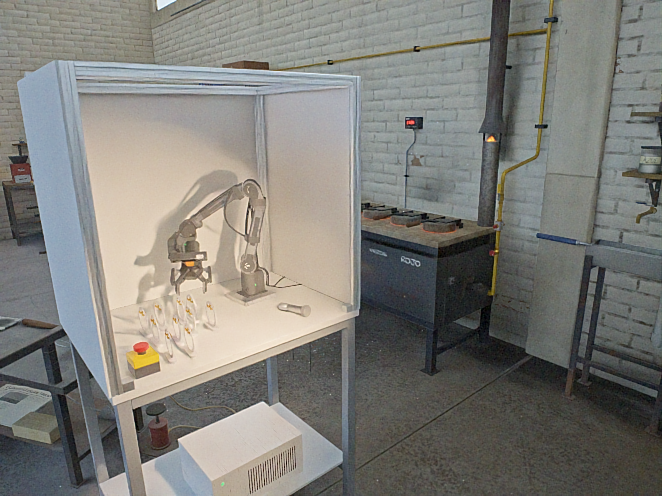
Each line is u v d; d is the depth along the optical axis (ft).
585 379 9.048
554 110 8.862
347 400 5.742
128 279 5.611
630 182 8.232
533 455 7.174
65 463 7.121
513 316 10.578
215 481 5.032
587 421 7.947
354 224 5.145
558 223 9.217
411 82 11.570
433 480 6.723
